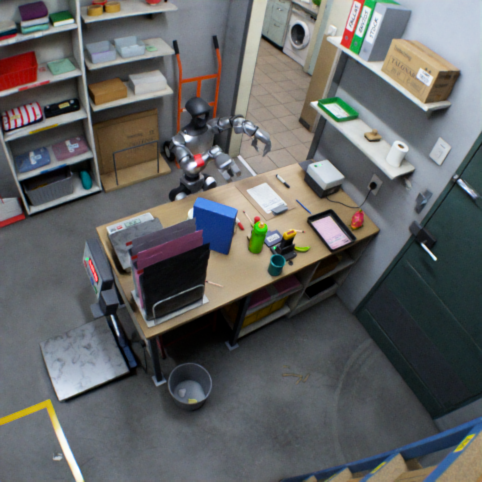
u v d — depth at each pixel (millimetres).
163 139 3454
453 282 1880
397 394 2418
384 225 2205
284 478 1982
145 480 1870
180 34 2698
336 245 2102
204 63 3038
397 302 2319
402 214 2052
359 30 1580
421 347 2240
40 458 1814
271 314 2548
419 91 1454
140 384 2228
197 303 1751
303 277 2308
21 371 2114
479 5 1207
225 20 2799
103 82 2563
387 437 2216
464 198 1664
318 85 3766
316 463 2070
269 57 5282
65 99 2572
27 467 1760
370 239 2345
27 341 2246
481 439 556
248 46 2745
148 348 1918
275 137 3994
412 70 1442
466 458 533
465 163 1591
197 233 1439
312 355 2530
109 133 2995
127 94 2648
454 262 1837
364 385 2436
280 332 2606
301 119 4206
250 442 2109
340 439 2183
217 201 2178
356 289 2644
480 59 1320
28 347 2223
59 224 2873
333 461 2088
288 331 2620
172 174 3408
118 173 3263
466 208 1672
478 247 1676
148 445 2002
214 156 1827
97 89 2495
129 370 2271
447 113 1575
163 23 2546
